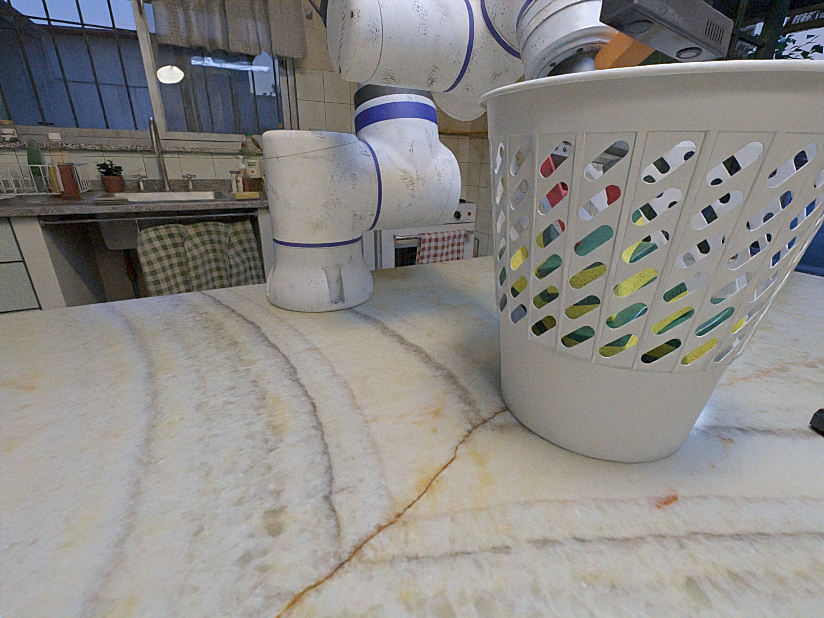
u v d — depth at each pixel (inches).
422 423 15.38
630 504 11.97
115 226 57.18
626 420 12.67
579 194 10.25
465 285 32.13
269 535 10.73
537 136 10.58
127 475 12.60
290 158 23.09
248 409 15.98
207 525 10.98
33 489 12.00
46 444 13.84
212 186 78.45
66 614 8.80
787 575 10.01
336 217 24.94
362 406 16.34
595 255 10.62
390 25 15.11
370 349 21.16
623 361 11.59
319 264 25.49
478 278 34.08
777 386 18.54
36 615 8.77
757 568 10.16
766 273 10.17
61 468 12.81
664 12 10.85
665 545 10.71
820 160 8.67
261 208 62.84
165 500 11.73
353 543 10.57
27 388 17.02
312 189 23.75
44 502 11.57
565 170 10.28
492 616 8.96
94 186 69.81
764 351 21.98
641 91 8.57
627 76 8.36
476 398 17.07
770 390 18.19
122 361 19.37
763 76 7.79
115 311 25.34
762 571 10.09
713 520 11.50
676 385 11.93
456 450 14.01
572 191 10.31
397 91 26.05
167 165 74.45
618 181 9.57
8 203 52.26
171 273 60.95
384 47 15.48
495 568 10.01
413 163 26.67
